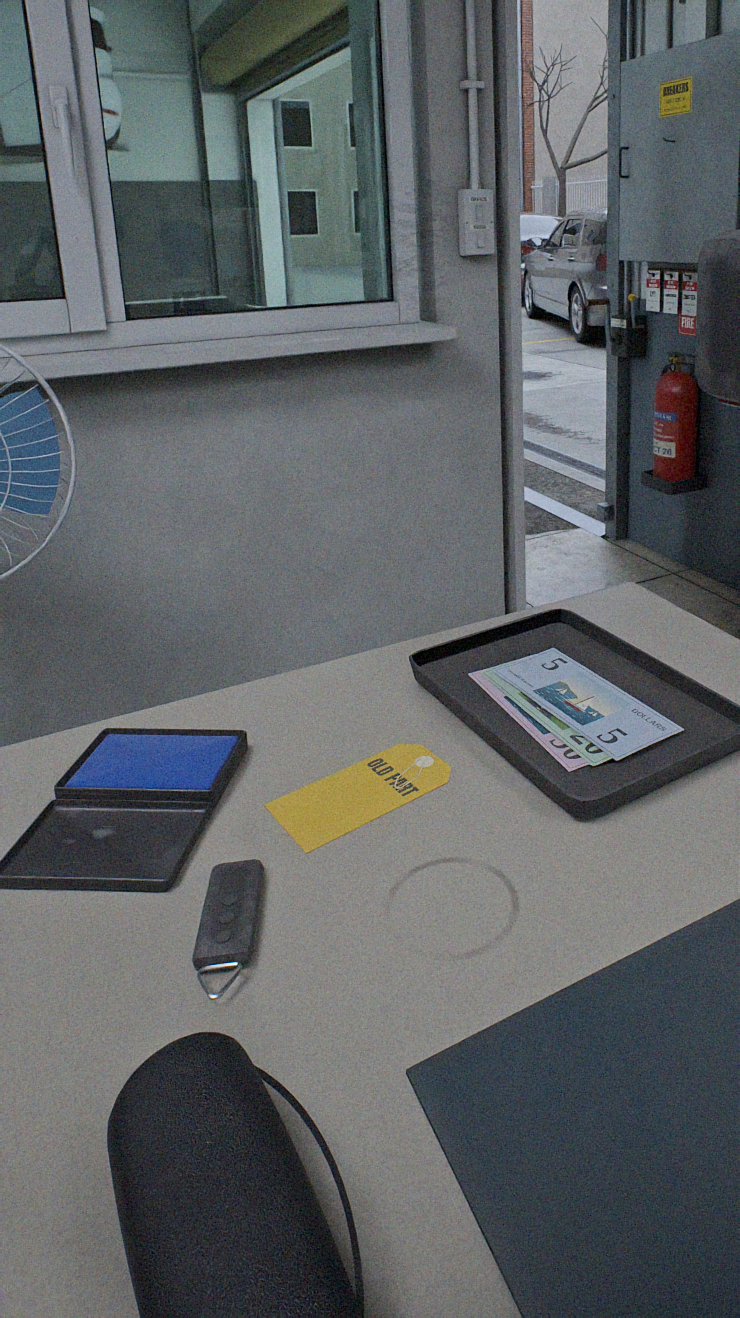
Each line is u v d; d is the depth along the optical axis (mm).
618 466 3546
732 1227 331
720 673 736
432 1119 373
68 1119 381
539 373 7643
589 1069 393
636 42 3175
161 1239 303
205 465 1783
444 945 465
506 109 1938
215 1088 349
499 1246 327
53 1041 417
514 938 469
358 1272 300
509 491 2168
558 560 3420
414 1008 429
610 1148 360
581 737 637
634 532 3592
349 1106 382
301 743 652
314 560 1940
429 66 1842
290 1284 285
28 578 1664
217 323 1758
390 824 561
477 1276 321
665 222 2986
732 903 485
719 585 3146
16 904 503
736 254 273
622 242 3207
